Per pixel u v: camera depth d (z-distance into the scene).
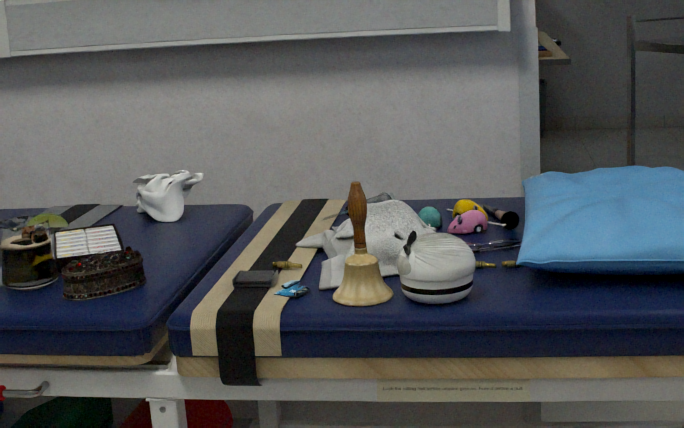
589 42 6.424
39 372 1.354
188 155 1.992
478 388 1.262
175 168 2.003
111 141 2.010
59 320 1.311
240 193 1.995
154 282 1.438
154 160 2.006
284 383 1.301
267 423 1.966
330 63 1.905
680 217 1.308
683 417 2.368
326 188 1.966
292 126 1.946
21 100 2.018
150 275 1.472
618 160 5.477
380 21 1.806
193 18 1.856
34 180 2.057
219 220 1.785
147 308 1.331
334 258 1.443
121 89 1.980
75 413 1.804
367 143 1.932
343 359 1.265
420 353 1.242
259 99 1.943
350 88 1.911
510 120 1.880
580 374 1.223
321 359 1.270
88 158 2.026
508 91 1.867
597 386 1.238
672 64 6.375
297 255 1.519
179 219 1.806
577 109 6.541
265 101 1.942
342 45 1.893
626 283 1.301
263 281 1.369
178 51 1.944
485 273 1.387
